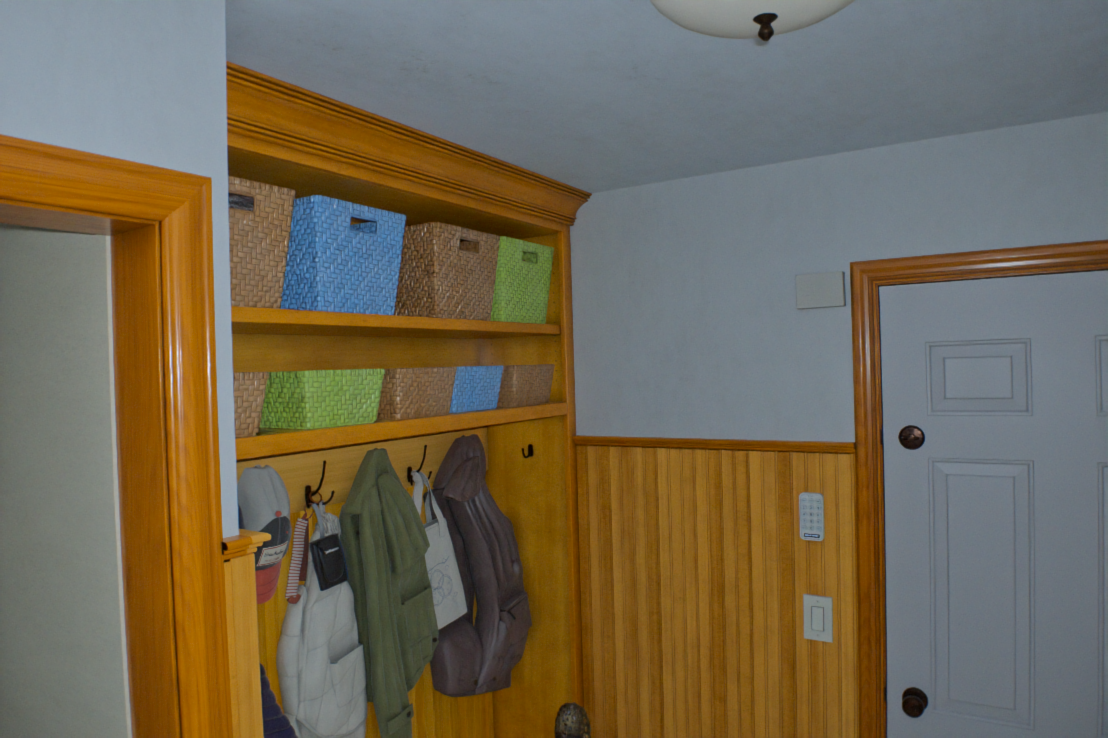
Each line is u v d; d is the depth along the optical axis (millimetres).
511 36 1234
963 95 1559
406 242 1985
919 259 1879
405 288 2006
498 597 2398
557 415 2352
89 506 1069
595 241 2399
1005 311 1796
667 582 2276
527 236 2476
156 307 971
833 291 1978
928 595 1899
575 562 2422
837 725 2014
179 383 979
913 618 1919
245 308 1425
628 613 2349
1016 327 1784
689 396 2240
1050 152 1736
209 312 1015
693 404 2234
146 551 998
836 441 2016
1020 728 1789
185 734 973
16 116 826
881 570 1953
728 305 2170
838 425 2013
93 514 1063
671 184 2256
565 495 2454
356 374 1656
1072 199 1715
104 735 1068
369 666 2040
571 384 2427
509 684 2502
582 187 2316
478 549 2350
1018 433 1786
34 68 842
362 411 1685
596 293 2401
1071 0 1129
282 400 1597
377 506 1997
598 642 2409
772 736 2110
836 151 1979
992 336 1812
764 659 2121
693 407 2234
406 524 2073
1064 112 1675
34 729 1195
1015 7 1155
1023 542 1792
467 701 2512
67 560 1111
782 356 2090
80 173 871
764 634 2122
